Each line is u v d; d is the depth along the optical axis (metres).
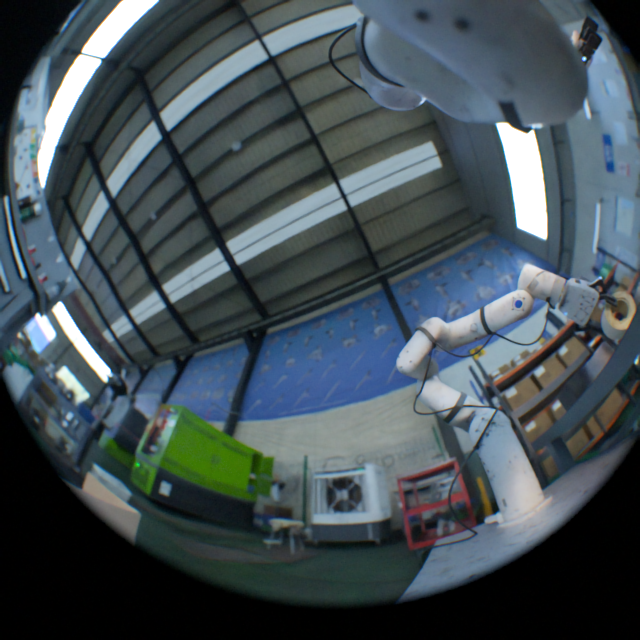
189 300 10.399
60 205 6.403
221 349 9.463
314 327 7.955
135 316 11.145
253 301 9.477
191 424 2.013
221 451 2.112
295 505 2.020
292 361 6.665
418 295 6.809
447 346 0.532
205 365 8.511
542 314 3.518
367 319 7.011
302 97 7.451
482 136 5.412
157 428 3.120
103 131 5.985
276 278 9.869
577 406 0.168
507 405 1.286
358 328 6.808
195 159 8.076
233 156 8.297
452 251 8.017
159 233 9.285
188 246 9.477
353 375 5.177
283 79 6.458
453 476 1.500
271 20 5.417
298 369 6.212
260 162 8.377
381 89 0.252
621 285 0.992
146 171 7.802
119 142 6.658
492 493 1.161
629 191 1.051
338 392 4.873
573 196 2.828
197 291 10.205
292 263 9.644
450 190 8.588
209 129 7.388
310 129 7.377
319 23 5.750
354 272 9.731
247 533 0.859
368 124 7.917
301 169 8.492
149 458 1.156
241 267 9.742
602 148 1.437
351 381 5.026
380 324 6.503
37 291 0.211
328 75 7.043
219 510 1.167
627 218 1.265
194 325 10.910
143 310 10.905
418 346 0.531
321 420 4.271
